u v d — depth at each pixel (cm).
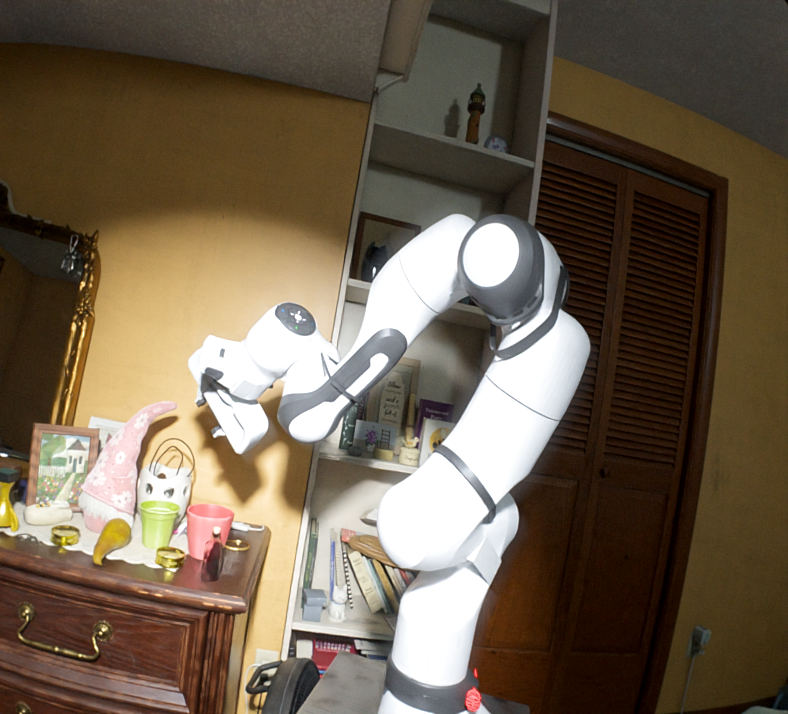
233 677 106.9
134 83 130.6
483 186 168.7
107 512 97.9
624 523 181.9
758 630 189.2
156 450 117.5
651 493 184.8
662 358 186.4
